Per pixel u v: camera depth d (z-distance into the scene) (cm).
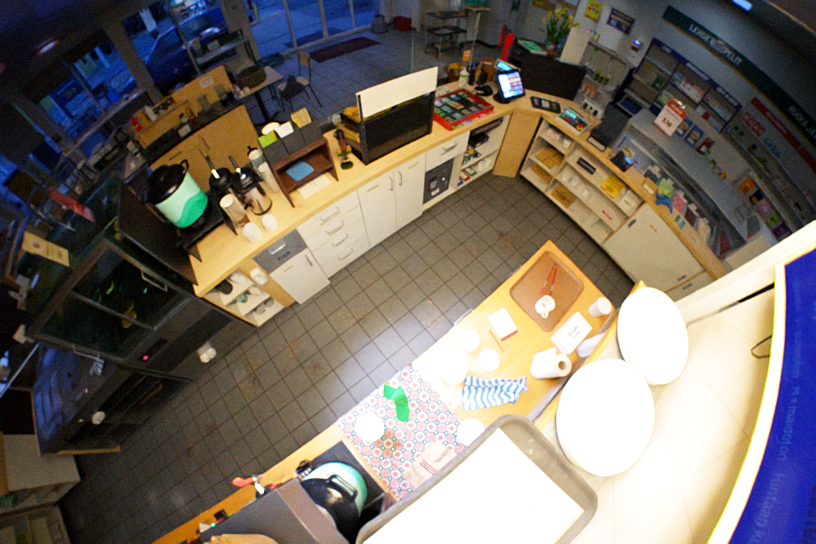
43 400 81.3
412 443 109.3
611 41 336.6
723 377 35.0
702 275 161.6
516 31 456.7
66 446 89.1
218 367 197.3
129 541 105.6
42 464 81.3
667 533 20.8
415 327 220.7
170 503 137.7
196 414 178.1
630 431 45.5
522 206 277.4
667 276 197.8
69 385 91.9
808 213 170.3
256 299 186.7
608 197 211.6
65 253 61.1
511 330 131.5
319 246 184.6
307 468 94.7
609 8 287.9
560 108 211.2
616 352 57.1
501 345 129.1
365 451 107.0
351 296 229.7
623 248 226.7
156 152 182.1
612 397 49.0
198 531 78.5
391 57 426.5
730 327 41.9
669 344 54.6
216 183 125.2
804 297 18.1
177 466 155.1
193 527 79.0
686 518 20.2
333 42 471.3
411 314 225.1
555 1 353.7
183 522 132.2
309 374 201.3
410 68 404.9
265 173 141.9
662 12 219.2
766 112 172.1
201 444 167.8
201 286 131.4
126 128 300.6
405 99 143.9
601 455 43.4
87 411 95.3
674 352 53.3
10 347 113.7
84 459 129.8
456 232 259.7
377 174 169.0
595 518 36.8
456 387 120.4
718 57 193.6
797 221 194.3
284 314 220.5
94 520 102.3
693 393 41.2
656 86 316.0
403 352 212.0
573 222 268.9
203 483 153.2
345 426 111.2
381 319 222.5
